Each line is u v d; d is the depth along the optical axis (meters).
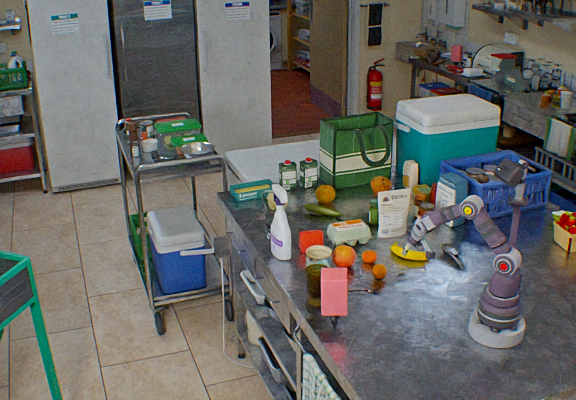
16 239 4.526
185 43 5.130
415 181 2.968
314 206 2.762
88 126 5.113
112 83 5.054
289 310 2.207
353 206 2.843
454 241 2.533
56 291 3.894
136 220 4.050
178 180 5.506
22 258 2.236
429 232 2.607
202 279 3.548
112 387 3.088
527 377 1.769
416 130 2.958
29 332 3.494
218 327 3.563
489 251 2.453
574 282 2.227
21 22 5.227
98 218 4.840
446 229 2.629
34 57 4.762
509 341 1.889
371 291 2.208
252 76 5.442
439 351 1.898
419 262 2.388
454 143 2.972
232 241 2.796
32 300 2.266
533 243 2.503
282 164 2.973
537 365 1.816
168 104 5.270
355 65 6.458
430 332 1.987
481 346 1.912
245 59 5.365
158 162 3.160
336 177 2.990
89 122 5.104
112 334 3.495
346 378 1.798
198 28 5.132
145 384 3.115
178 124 3.618
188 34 5.110
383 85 6.669
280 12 8.866
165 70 5.156
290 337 2.604
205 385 3.115
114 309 3.721
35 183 5.485
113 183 5.402
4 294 2.117
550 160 4.366
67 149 5.120
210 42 5.208
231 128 5.552
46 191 5.291
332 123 3.056
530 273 2.295
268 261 2.410
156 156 3.378
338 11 6.473
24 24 5.242
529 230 2.607
